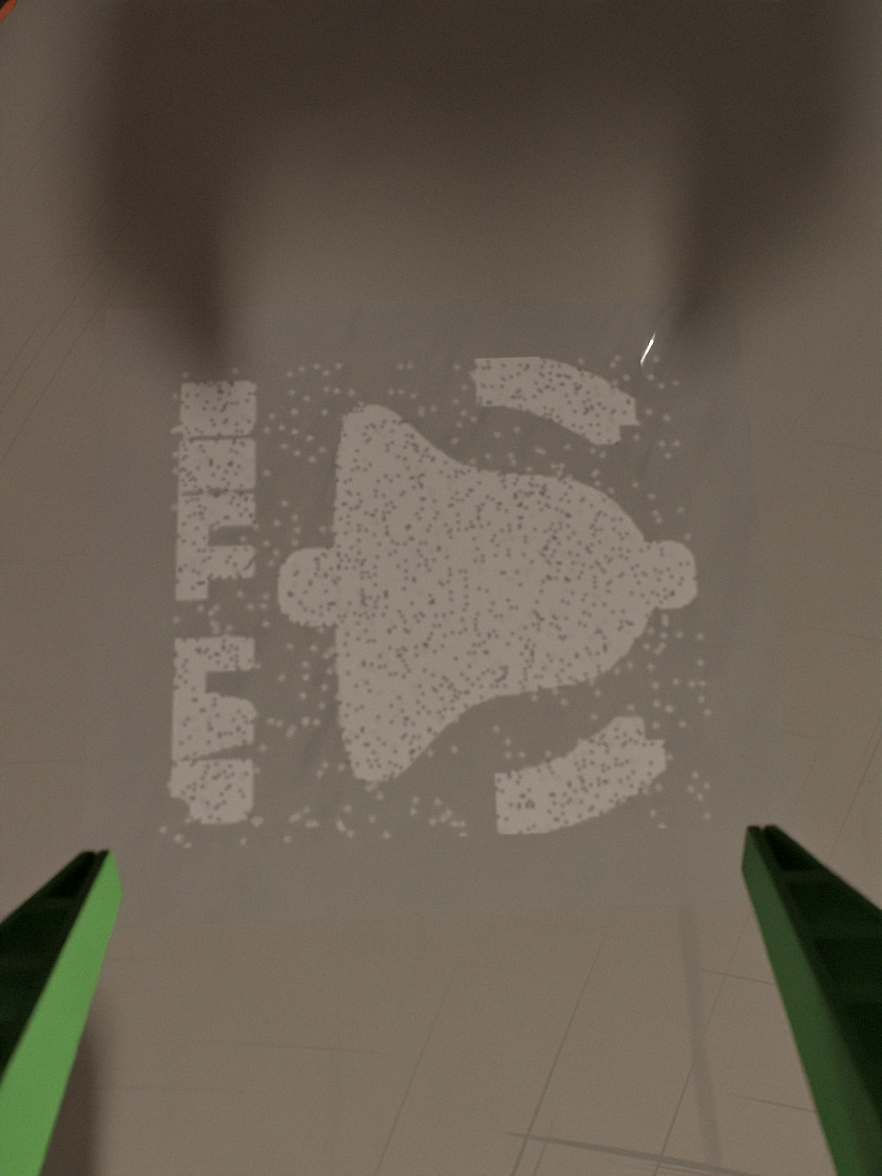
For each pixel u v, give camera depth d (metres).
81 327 0.227
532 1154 0.189
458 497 0.219
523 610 0.213
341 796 0.204
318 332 0.228
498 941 0.198
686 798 0.205
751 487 0.221
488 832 0.203
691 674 0.211
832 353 0.229
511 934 0.199
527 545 0.216
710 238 0.235
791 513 0.220
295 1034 0.194
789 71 0.247
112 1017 0.194
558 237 0.235
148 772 0.205
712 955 0.198
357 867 0.201
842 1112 0.109
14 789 0.203
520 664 0.210
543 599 0.214
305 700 0.209
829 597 0.216
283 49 0.245
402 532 0.216
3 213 0.234
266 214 0.235
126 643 0.211
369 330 0.228
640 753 0.206
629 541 0.217
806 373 0.228
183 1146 0.189
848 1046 0.108
